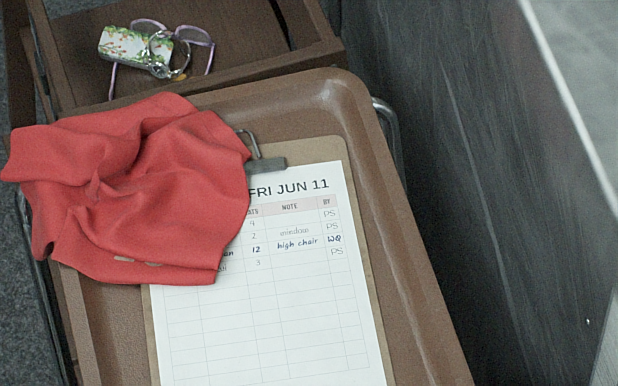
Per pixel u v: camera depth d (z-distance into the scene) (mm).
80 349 1599
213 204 1709
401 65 2219
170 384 1592
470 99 1885
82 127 1749
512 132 1737
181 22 2248
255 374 1596
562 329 1716
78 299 1631
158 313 1638
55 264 2316
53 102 2173
